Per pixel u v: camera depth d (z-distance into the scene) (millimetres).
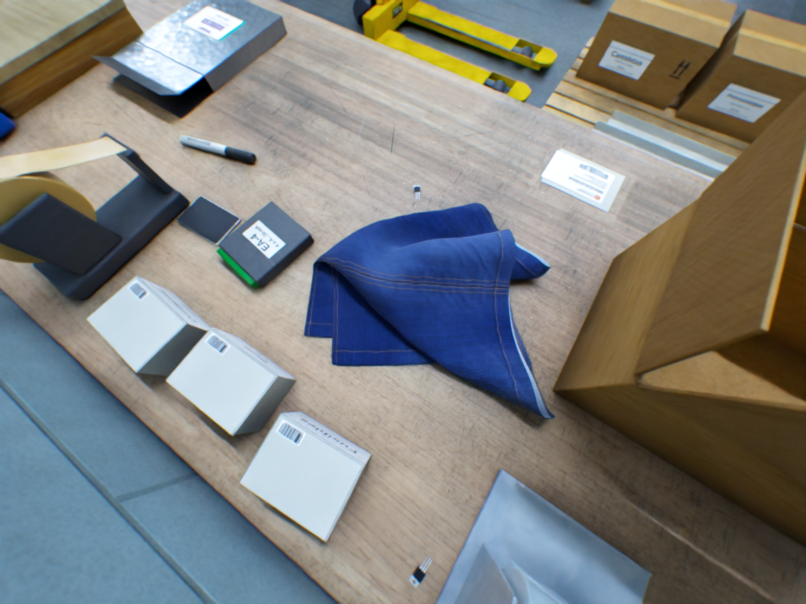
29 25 533
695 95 1430
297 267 426
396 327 369
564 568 296
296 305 405
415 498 325
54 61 544
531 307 399
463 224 427
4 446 224
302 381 370
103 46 586
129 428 335
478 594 259
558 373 369
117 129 528
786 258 295
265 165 493
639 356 243
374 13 1803
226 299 410
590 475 330
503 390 340
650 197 459
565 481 328
